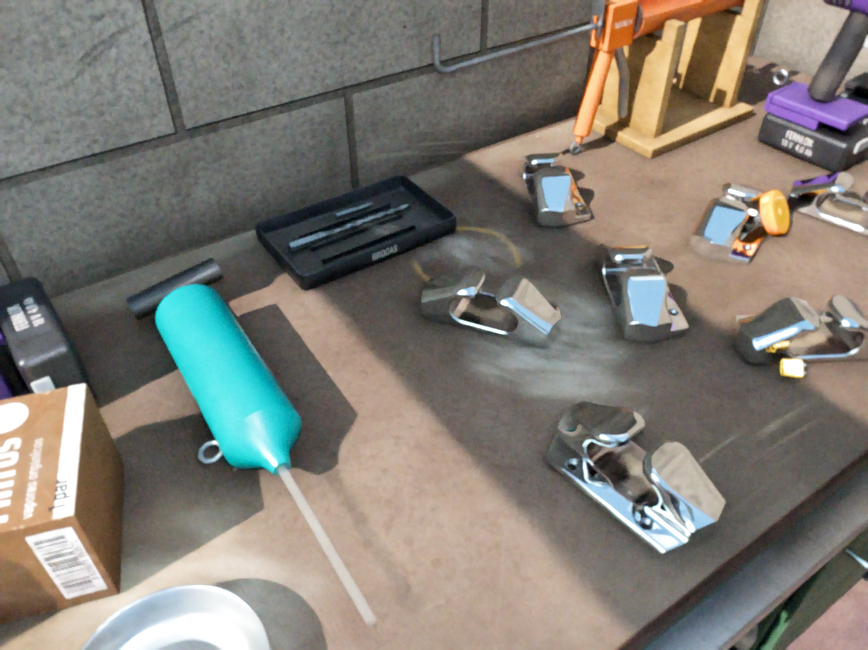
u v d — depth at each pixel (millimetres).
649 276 690
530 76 994
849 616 1389
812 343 671
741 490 558
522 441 596
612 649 465
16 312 609
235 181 821
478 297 726
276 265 783
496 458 583
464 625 478
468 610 486
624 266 752
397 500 553
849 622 1380
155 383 648
